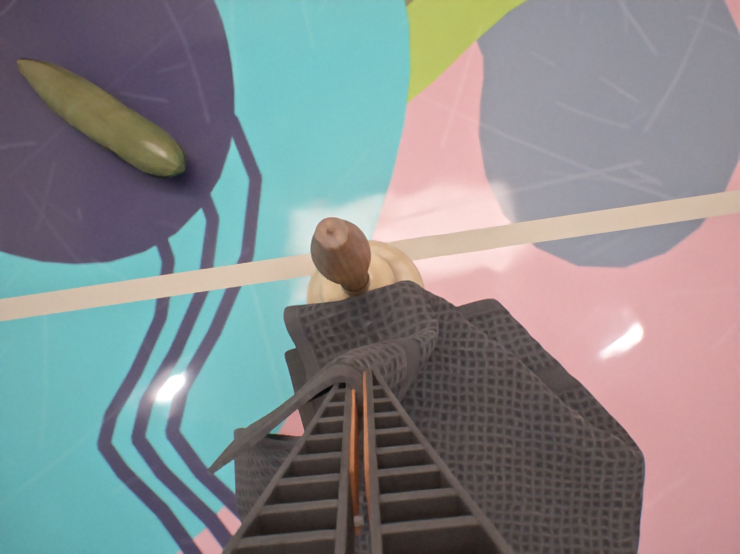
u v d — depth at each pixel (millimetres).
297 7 385
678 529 295
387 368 191
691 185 338
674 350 316
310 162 357
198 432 322
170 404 327
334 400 153
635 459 281
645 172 341
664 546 293
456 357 311
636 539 285
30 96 382
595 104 354
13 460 325
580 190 341
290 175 356
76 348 339
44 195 364
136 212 357
